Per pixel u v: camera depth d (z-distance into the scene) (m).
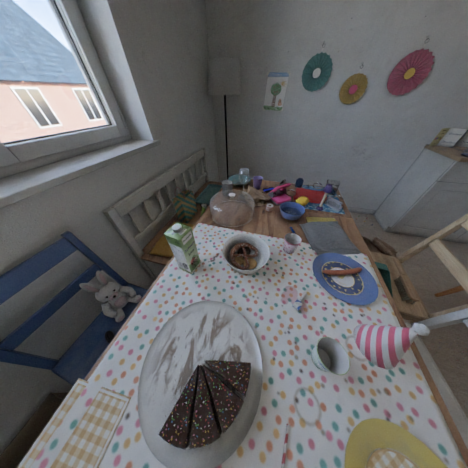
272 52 1.412
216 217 0.918
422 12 1.090
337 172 1.908
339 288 0.573
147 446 0.323
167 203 1.326
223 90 1.401
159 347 0.439
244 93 1.661
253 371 0.398
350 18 1.186
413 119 1.438
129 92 0.898
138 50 0.851
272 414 0.352
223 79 1.356
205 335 0.459
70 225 0.695
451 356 0.983
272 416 0.350
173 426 0.301
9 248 0.538
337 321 0.492
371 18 1.161
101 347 0.686
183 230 0.511
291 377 0.397
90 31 0.764
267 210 0.954
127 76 0.848
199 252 0.716
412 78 1.277
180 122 1.302
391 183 1.823
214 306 0.522
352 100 1.455
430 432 0.330
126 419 0.350
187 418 0.308
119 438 0.331
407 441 0.316
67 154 0.769
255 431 0.335
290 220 0.885
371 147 1.658
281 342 0.453
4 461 0.598
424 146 1.536
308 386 0.384
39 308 0.643
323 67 1.372
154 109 1.023
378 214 2.011
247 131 1.892
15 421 0.633
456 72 1.210
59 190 0.638
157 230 1.264
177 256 0.575
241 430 0.328
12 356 0.536
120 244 0.957
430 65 1.209
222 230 0.829
